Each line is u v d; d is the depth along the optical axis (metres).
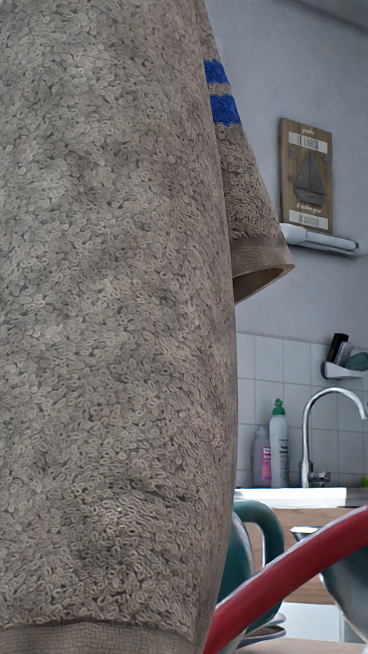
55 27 0.379
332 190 5.115
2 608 0.300
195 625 0.304
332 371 4.964
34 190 0.358
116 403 0.321
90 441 0.316
